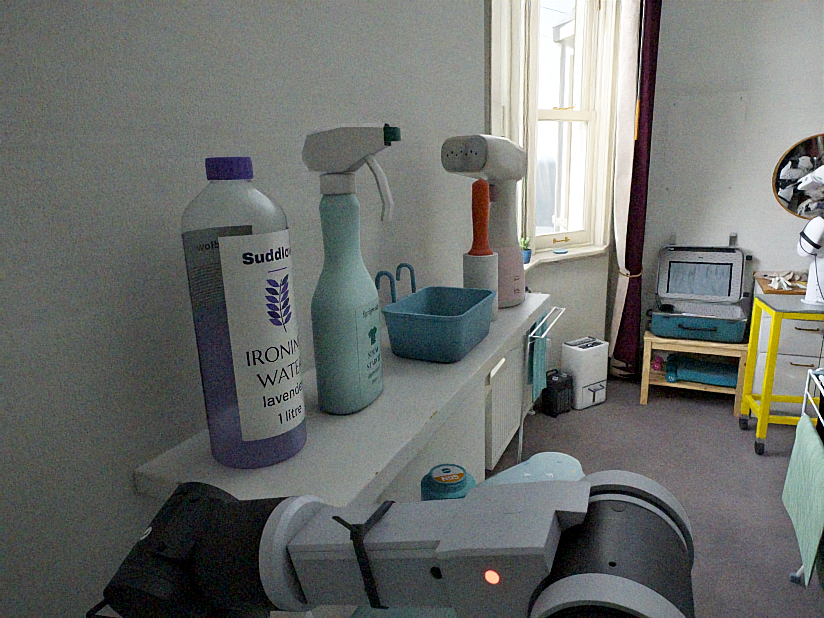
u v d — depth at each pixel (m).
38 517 0.392
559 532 0.240
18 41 0.356
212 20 0.498
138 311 0.452
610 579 0.202
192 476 0.445
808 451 1.619
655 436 2.987
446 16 0.961
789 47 3.098
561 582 0.210
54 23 0.376
